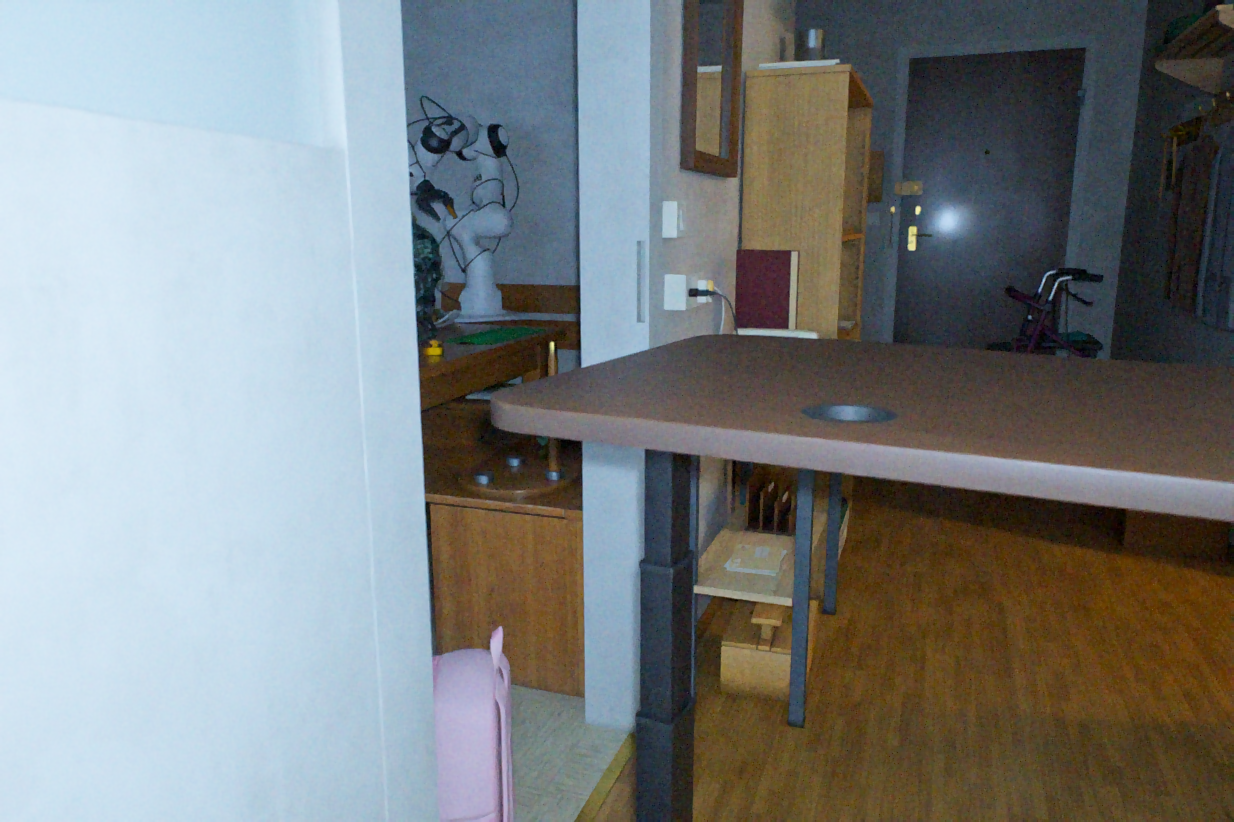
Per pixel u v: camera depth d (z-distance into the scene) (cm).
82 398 47.0
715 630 245.8
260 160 60.9
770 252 227.6
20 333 43.2
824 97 238.8
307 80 69.5
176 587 54.6
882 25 533.2
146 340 51.3
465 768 139.4
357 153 73.4
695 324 215.9
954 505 354.0
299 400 66.7
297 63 68.1
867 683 217.2
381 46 76.6
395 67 79.2
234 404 59.3
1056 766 183.8
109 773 49.9
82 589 47.5
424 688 90.8
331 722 73.2
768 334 207.4
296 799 68.6
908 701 209.0
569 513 202.7
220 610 58.7
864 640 239.6
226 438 58.6
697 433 72.6
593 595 193.2
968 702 208.5
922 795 174.7
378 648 80.6
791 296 226.3
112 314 48.7
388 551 81.8
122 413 49.7
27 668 44.4
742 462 255.9
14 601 43.5
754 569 208.1
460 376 249.0
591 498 188.9
